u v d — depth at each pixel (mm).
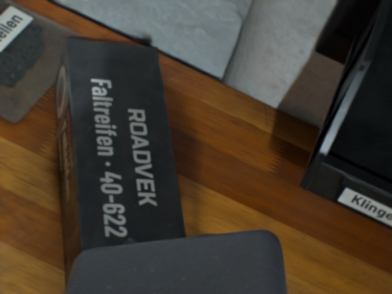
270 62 830
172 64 851
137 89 739
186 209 757
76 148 688
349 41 759
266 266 136
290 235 770
